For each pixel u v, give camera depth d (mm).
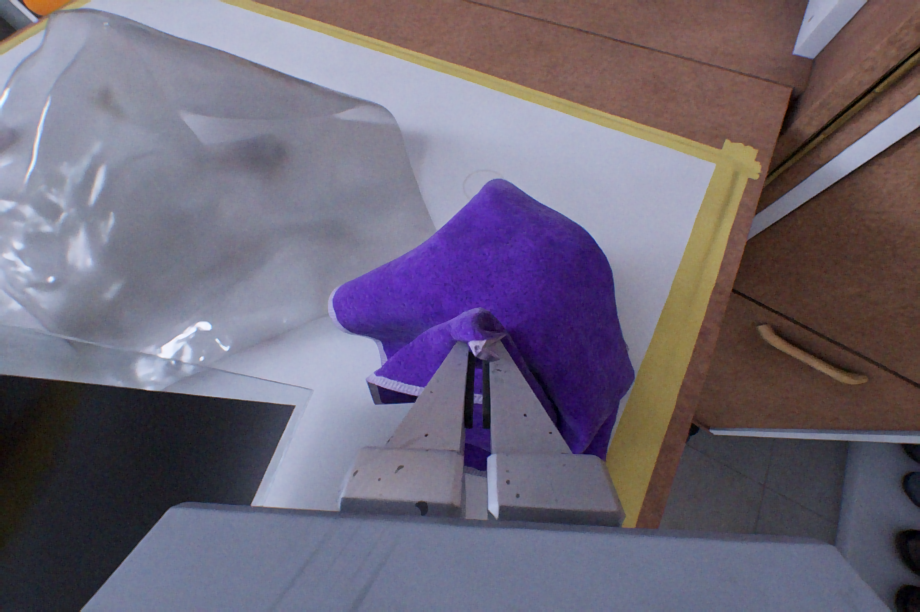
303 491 155
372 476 51
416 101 260
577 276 127
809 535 752
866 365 372
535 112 249
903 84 196
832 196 267
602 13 299
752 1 297
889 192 243
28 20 1300
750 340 454
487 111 252
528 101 254
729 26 284
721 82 256
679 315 181
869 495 752
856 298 320
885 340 335
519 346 118
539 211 140
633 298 186
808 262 321
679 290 186
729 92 251
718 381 583
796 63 261
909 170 228
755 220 316
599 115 247
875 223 263
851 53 213
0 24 1395
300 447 163
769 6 293
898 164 229
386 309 137
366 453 55
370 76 275
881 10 204
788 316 385
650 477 153
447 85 266
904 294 291
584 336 129
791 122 245
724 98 249
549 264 125
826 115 227
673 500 792
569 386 121
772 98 247
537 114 248
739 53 269
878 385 383
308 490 155
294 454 162
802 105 242
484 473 152
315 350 182
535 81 266
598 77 265
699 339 177
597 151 231
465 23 303
